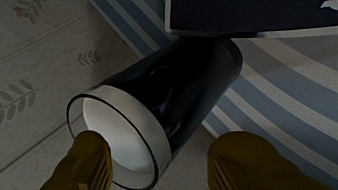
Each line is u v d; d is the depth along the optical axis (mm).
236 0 162
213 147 108
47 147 322
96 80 384
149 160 191
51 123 337
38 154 315
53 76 368
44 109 342
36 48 380
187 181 352
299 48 203
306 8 149
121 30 310
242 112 251
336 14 146
